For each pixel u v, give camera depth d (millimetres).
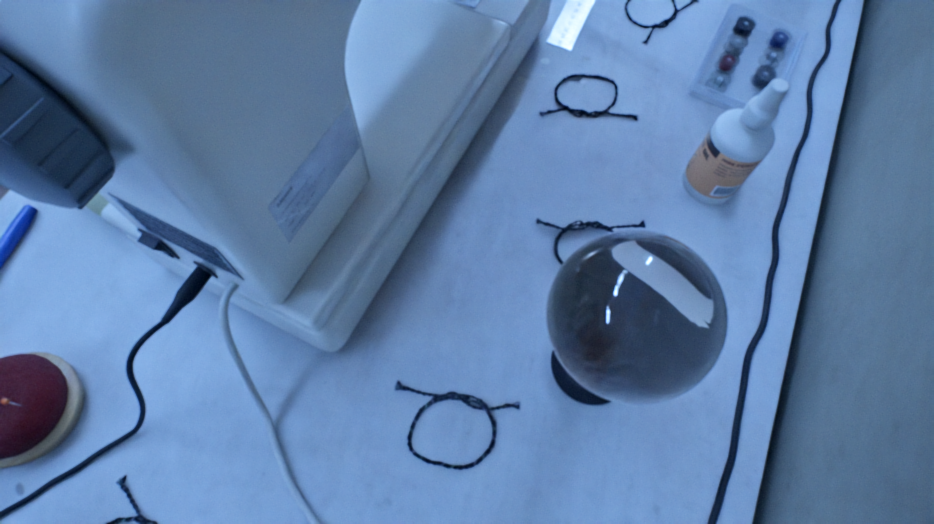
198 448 387
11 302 430
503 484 381
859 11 590
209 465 382
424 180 414
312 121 281
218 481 378
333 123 300
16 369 370
